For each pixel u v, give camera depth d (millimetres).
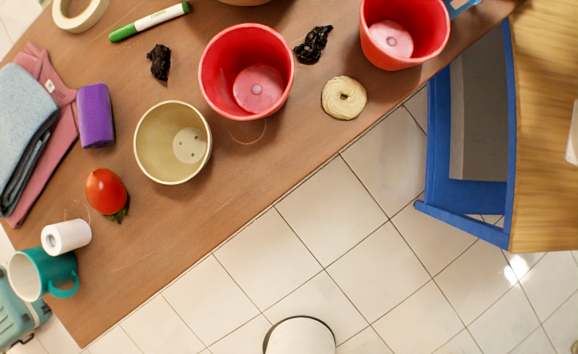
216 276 1203
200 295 1211
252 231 1186
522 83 485
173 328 1227
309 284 1178
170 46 437
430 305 1146
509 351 1124
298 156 429
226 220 440
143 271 452
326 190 1160
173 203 444
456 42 406
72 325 470
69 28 424
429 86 994
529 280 1109
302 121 427
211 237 442
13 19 1245
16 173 414
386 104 418
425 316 1149
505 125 862
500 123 863
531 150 489
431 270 1142
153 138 405
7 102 391
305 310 1183
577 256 1085
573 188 483
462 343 1141
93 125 396
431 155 997
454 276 1136
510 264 1115
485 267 1124
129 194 449
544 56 478
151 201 447
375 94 419
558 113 480
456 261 1133
